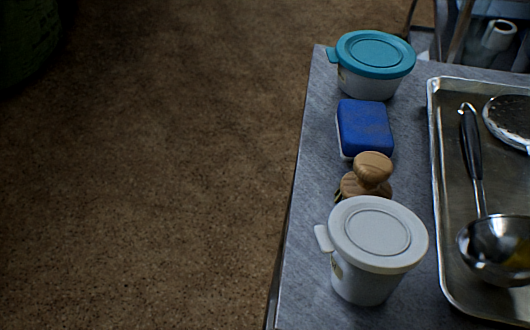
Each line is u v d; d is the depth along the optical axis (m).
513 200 1.011
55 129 2.269
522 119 1.136
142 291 1.834
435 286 0.894
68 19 2.674
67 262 1.886
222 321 1.785
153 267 1.892
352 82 1.144
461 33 1.683
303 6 2.925
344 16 2.887
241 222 2.032
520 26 2.050
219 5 2.888
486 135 1.111
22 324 1.742
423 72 1.230
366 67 1.115
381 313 0.858
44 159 2.165
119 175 2.137
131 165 2.172
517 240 0.825
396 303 0.870
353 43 1.166
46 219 1.990
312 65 1.225
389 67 1.126
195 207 2.062
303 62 2.635
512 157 1.078
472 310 0.840
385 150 1.033
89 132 2.270
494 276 0.850
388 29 2.836
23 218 1.988
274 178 2.173
